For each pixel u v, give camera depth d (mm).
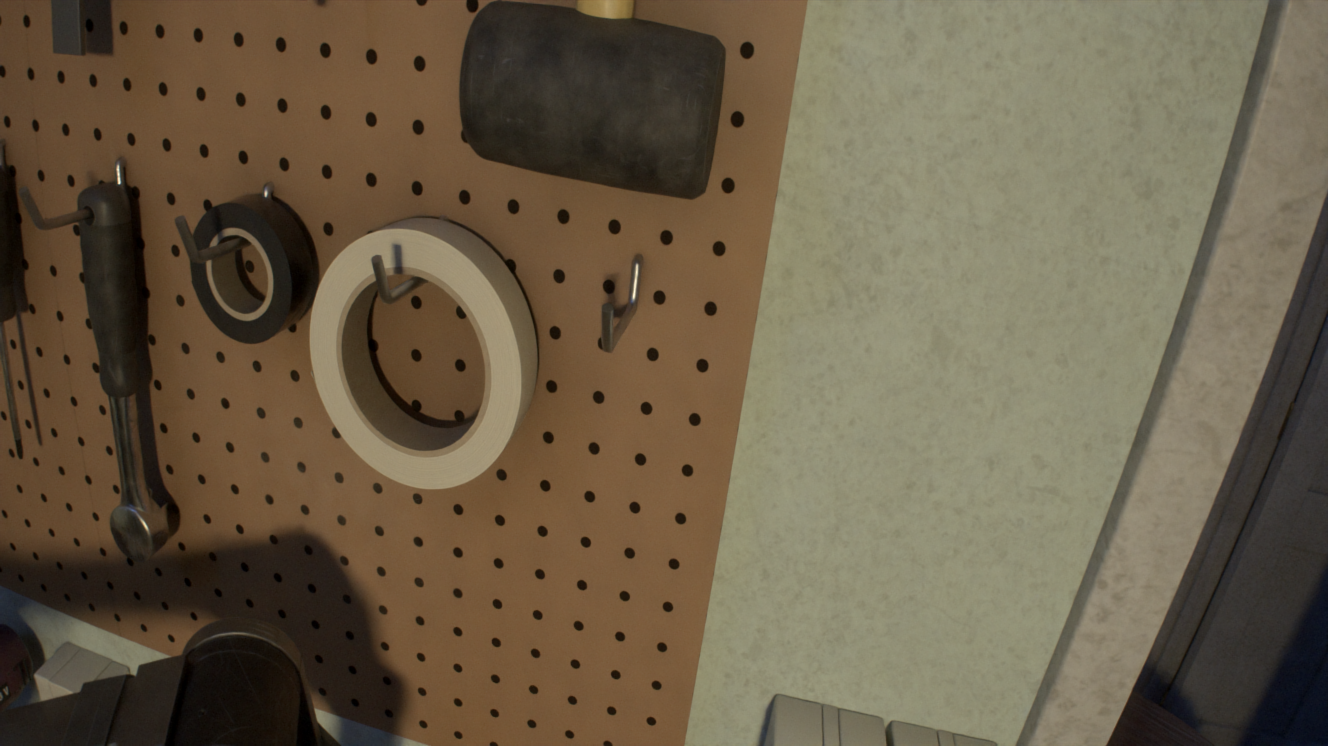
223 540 463
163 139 374
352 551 448
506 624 448
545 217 358
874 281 366
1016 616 418
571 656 448
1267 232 314
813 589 432
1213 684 1972
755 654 454
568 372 384
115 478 462
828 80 338
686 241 352
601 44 277
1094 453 378
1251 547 1817
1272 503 1767
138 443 419
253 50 350
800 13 310
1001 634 424
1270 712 1987
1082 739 425
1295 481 1737
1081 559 400
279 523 450
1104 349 359
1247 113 305
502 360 348
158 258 399
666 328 368
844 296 371
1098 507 388
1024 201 342
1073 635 403
